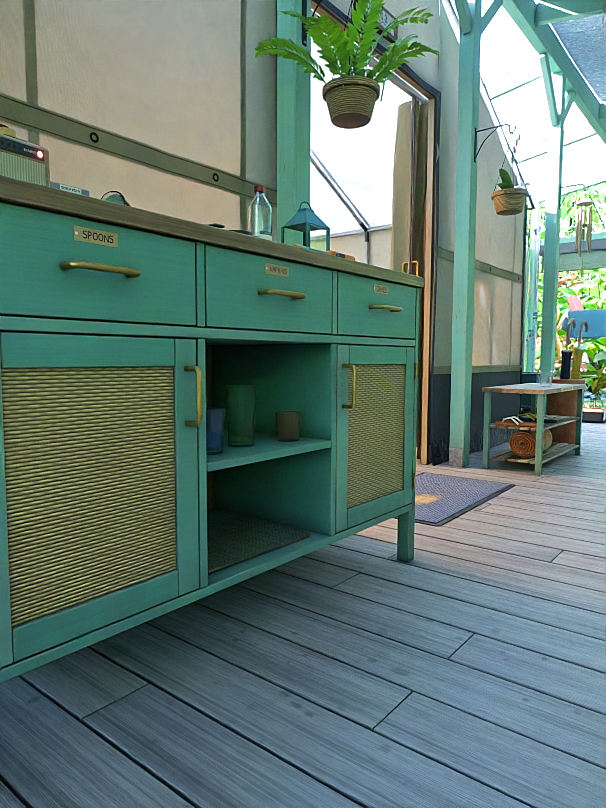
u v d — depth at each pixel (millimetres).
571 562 1757
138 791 822
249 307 1153
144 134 1731
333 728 963
